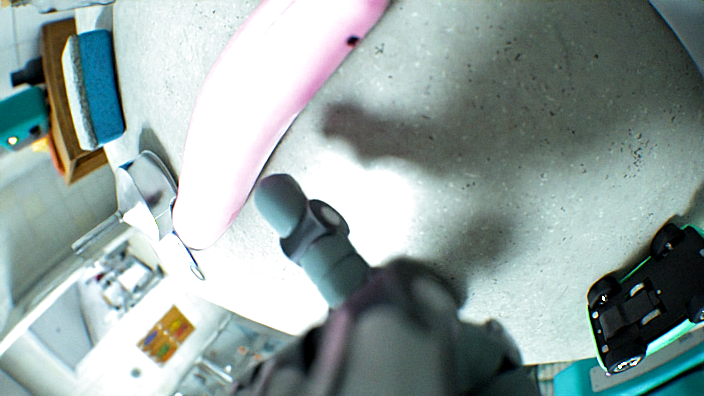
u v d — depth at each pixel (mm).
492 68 59
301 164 106
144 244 3583
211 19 84
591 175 57
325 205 77
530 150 65
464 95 67
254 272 172
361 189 100
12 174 556
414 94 74
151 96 126
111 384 1129
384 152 89
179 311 2126
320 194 110
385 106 80
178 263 255
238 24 82
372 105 81
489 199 80
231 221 116
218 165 76
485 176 77
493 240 87
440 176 84
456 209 88
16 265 629
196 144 72
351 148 93
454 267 101
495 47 55
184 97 114
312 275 64
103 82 125
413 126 80
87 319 3320
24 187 760
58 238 1046
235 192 92
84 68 103
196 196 87
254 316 226
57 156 378
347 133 90
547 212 71
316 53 52
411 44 66
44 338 1108
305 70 56
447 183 84
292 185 74
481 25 53
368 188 99
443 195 87
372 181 96
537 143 63
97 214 1430
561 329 91
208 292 255
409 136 82
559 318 89
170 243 232
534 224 76
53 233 1005
